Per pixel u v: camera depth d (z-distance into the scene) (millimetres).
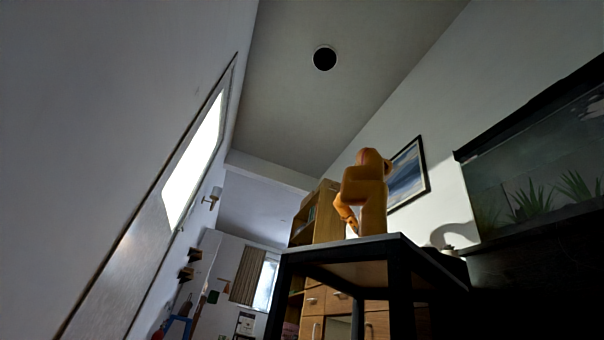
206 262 3813
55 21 427
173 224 1902
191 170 1856
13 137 426
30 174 485
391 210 1737
